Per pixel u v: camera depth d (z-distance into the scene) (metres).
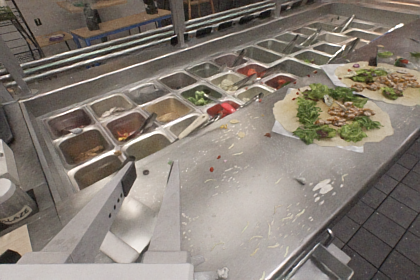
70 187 0.656
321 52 1.258
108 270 0.092
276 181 0.536
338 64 0.962
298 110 0.691
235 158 0.597
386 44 1.092
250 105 0.774
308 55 1.304
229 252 0.423
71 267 0.094
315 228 0.449
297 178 0.534
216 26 1.407
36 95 0.895
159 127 0.844
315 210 0.477
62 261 0.113
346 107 0.733
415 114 0.693
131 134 0.892
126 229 0.456
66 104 0.971
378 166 0.554
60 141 0.810
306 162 0.575
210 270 0.403
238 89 1.051
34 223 0.487
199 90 1.064
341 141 0.620
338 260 0.453
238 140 0.647
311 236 0.438
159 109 0.995
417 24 1.273
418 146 1.695
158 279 0.088
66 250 0.122
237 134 0.666
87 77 0.990
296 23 1.605
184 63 1.219
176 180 0.184
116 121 0.903
